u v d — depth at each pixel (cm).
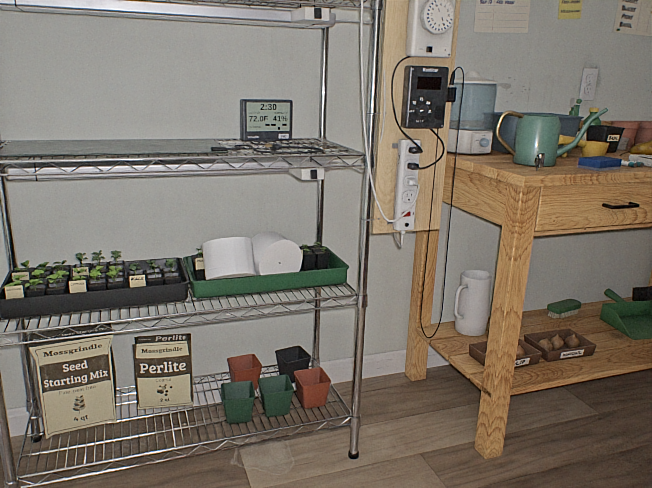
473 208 166.8
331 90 174.9
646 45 211.5
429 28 129.6
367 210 143.6
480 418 167.5
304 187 181.0
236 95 165.5
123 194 162.6
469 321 194.5
